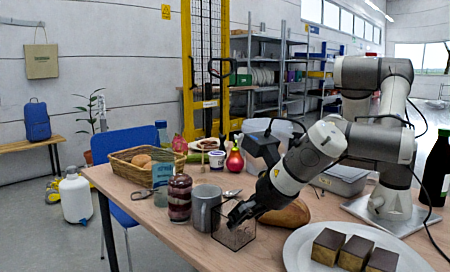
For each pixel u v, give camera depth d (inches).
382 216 26.59
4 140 99.28
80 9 112.58
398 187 25.86
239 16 185.39
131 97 138.03
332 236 21.78
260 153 20.27
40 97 107.39
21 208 84.24
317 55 223.52
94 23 118.52
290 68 240.28
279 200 19.07
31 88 104.03
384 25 459.78
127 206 30.83
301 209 25.77
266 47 212.98
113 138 58.22
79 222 77.42
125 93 135.37
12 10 94.78
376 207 26.32
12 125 100.68
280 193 18.85
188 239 24.84
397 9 447.16
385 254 18.89
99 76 124.71
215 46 173.92
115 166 39.16
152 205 31.06
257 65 208.46
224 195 33.14
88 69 120.50
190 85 98.93
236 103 197.88
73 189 74.53
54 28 106.27
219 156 40.27
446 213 27.77
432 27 417.29
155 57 145.07
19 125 102.70
